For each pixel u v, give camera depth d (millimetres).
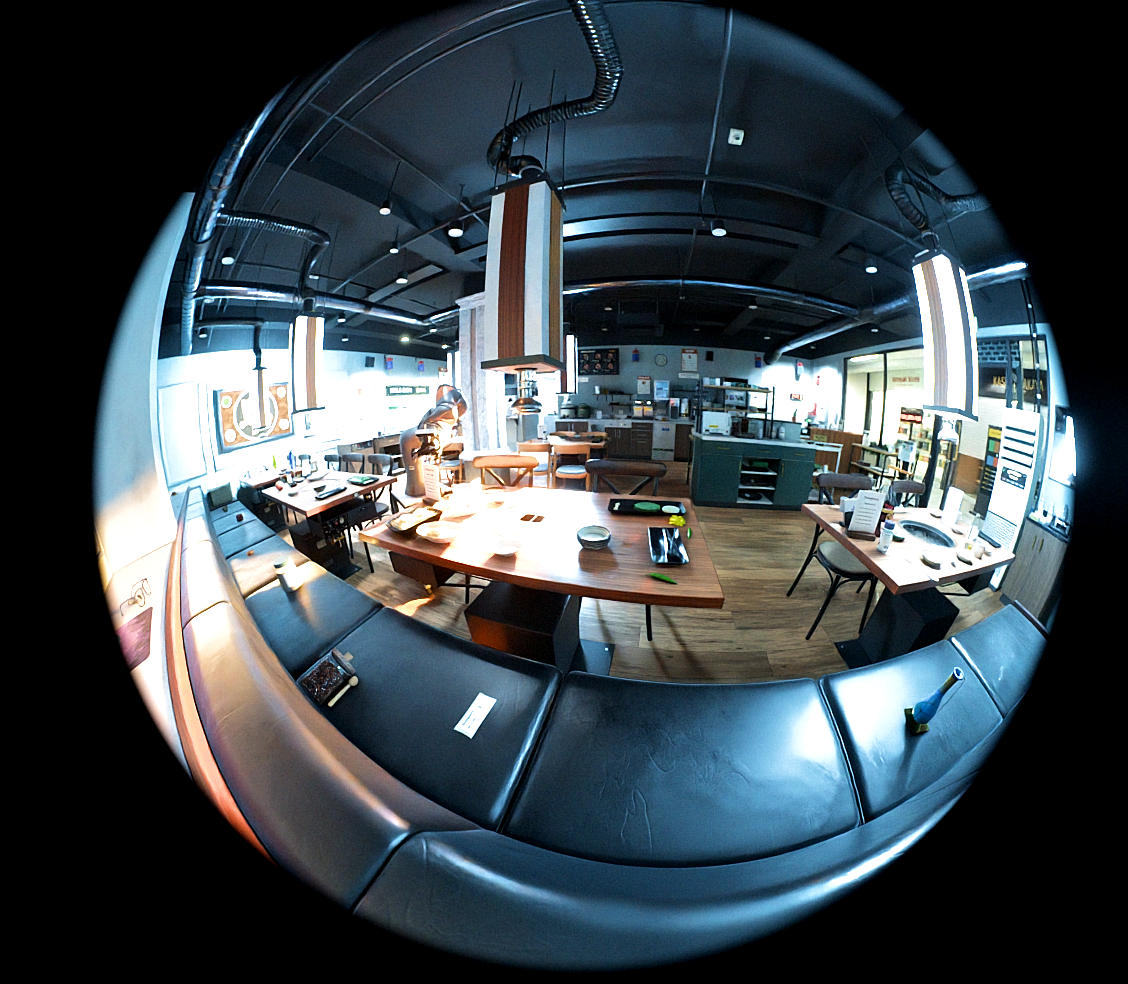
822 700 451
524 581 775
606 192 1645
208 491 1430
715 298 3730
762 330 4742
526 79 429
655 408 6288
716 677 1035
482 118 695
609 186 1558
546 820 284
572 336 3332
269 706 151
